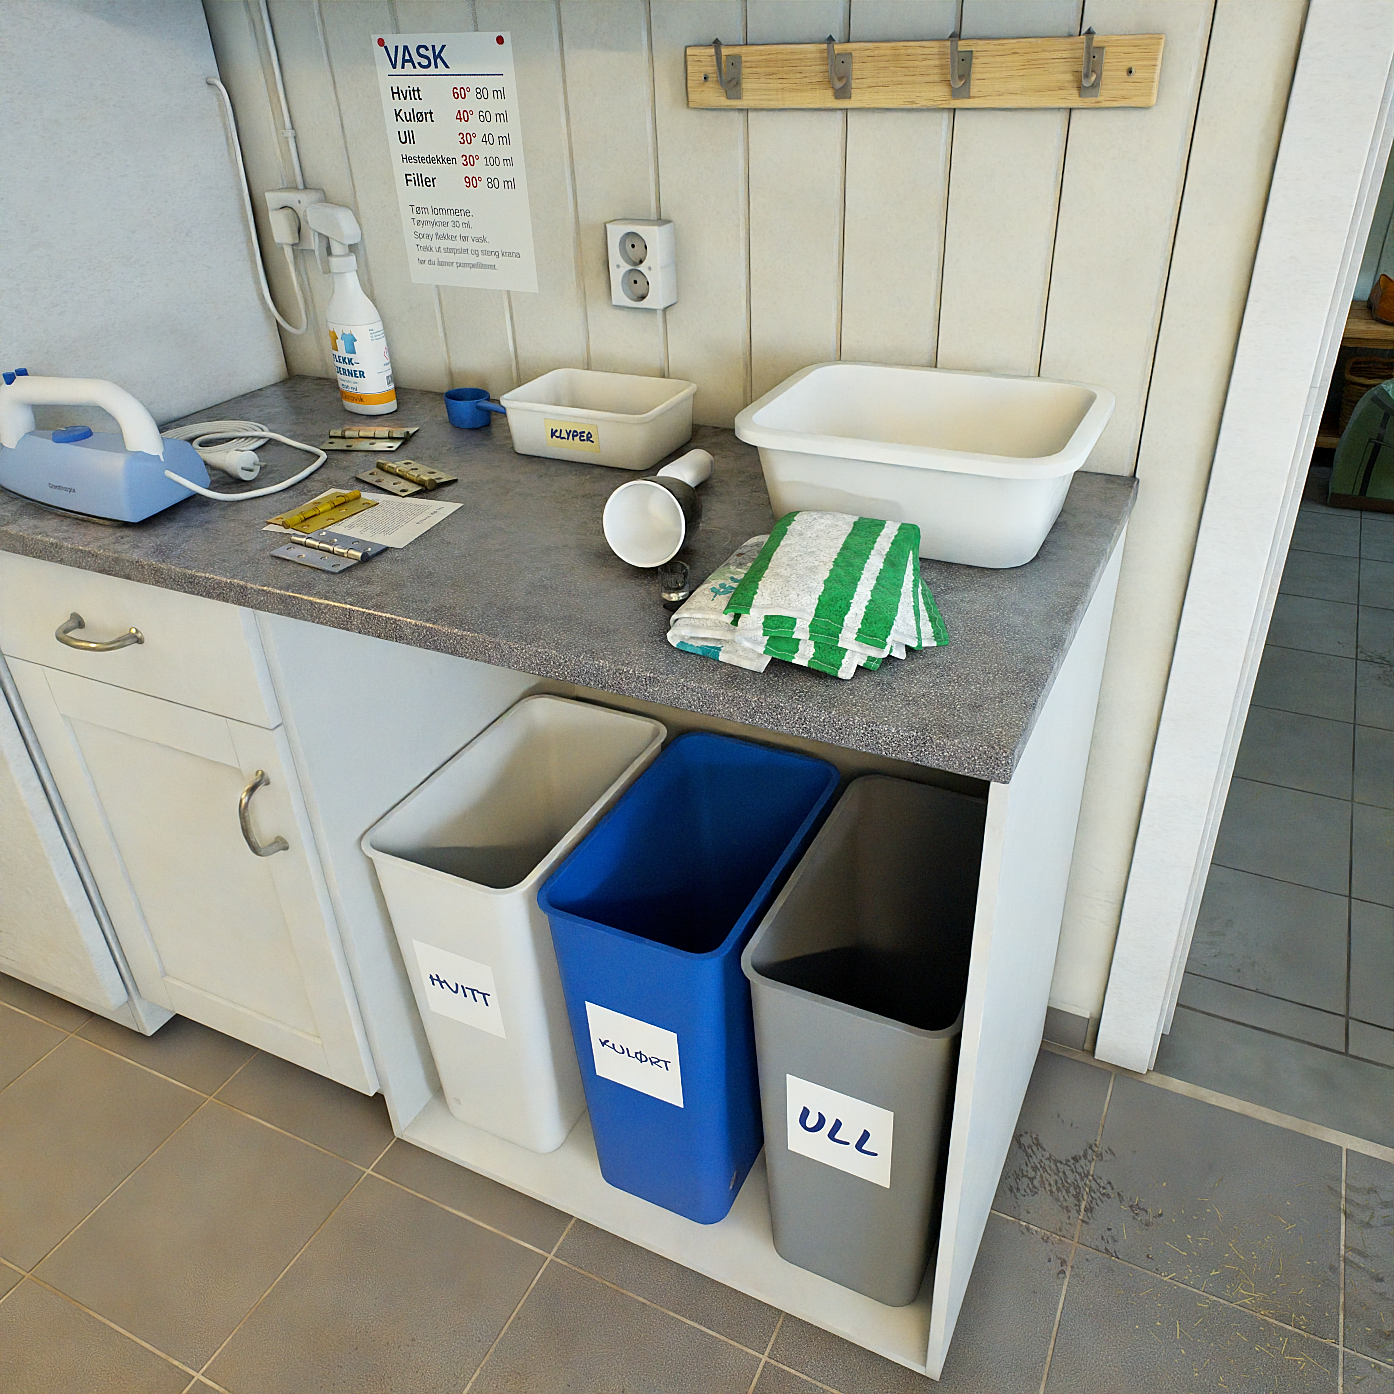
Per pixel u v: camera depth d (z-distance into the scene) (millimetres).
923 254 1283
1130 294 1210
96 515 1282
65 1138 1670
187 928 1602
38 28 1347
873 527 1042
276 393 1699
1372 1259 1446
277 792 1326
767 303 1392
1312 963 1873
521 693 1683
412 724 1466
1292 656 2708
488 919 1349
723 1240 1476
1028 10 1130
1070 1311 1400
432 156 1498
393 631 1075
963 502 1071
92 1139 1667
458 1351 1385
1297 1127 1612
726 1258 1455
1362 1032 1750
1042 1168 1567
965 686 922
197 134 1557
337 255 1504
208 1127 1676
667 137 1349
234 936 1554
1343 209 1085
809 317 1377
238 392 1701
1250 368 1183
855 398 1304
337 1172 1602
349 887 1419
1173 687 1385
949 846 1472
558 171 1431
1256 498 1240
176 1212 1560
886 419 1297
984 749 849
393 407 1600
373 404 1580
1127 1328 1381
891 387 1283
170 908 1596
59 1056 1802
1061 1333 1378
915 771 1604
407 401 1643
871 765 1633
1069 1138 1606
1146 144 1139
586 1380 1351
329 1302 1444
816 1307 1398
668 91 1323
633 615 1050
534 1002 1429
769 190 1325
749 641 953
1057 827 1306
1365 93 1037
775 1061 1244
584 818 1423
